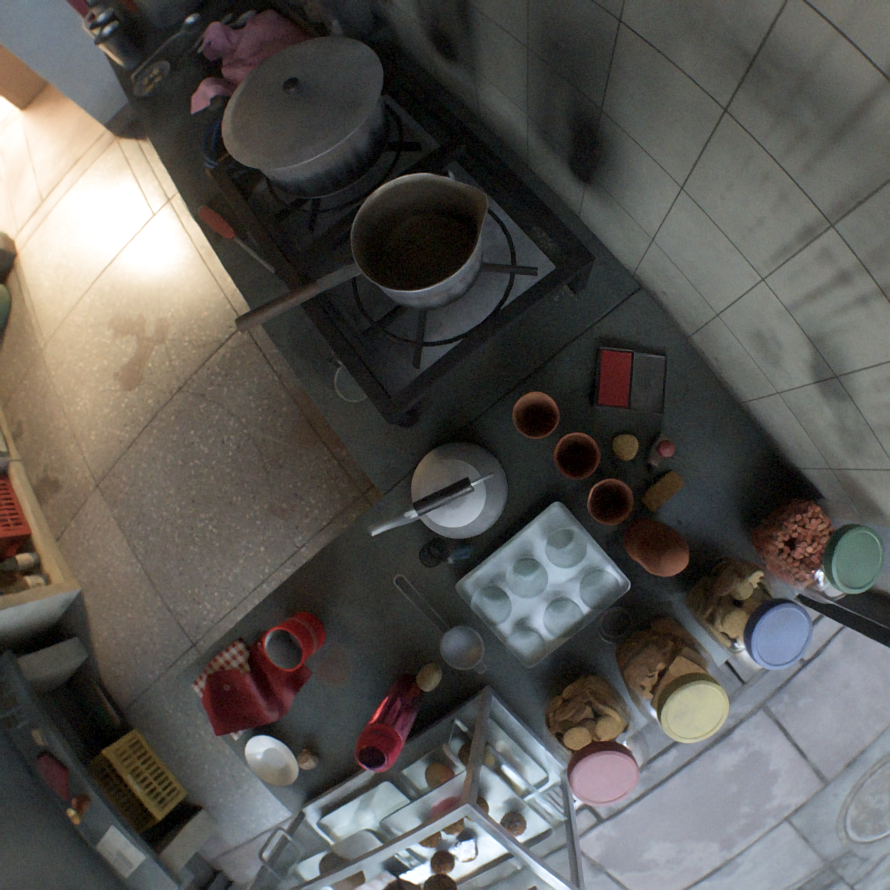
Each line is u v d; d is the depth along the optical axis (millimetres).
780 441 759
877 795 1613
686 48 346
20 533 1496
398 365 789
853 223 345
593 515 742
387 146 697
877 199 305
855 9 199
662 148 494
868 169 292
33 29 927
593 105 530
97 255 1687
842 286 411
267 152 553
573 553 804
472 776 521
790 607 575
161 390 1665
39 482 1647
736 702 1631
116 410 1661
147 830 1449
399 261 682
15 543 1556
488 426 812
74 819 1141
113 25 721
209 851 1586
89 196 1699
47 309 1678
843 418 554
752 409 776
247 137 554
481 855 621
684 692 571
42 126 1722
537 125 681
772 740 1625
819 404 586
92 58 1258
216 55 841
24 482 1613
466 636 798
